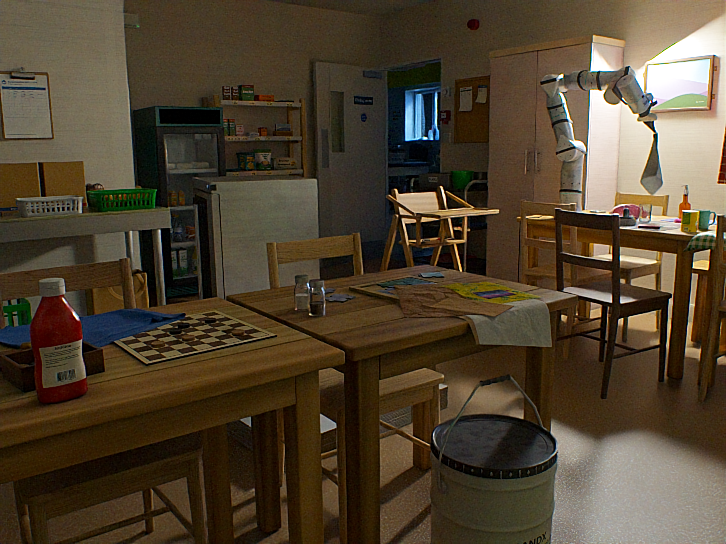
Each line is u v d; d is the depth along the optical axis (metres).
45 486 1.333
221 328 1.469
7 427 0.950
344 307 1.668
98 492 1.397
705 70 3.881
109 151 3.249
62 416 0.992
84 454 1.056
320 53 6.082
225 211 3.667
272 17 5.731
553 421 2.685
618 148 4.433
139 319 1.563
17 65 2.940
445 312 1.593
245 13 5.572
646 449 2.413
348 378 1.423
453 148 5.767
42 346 1.018
